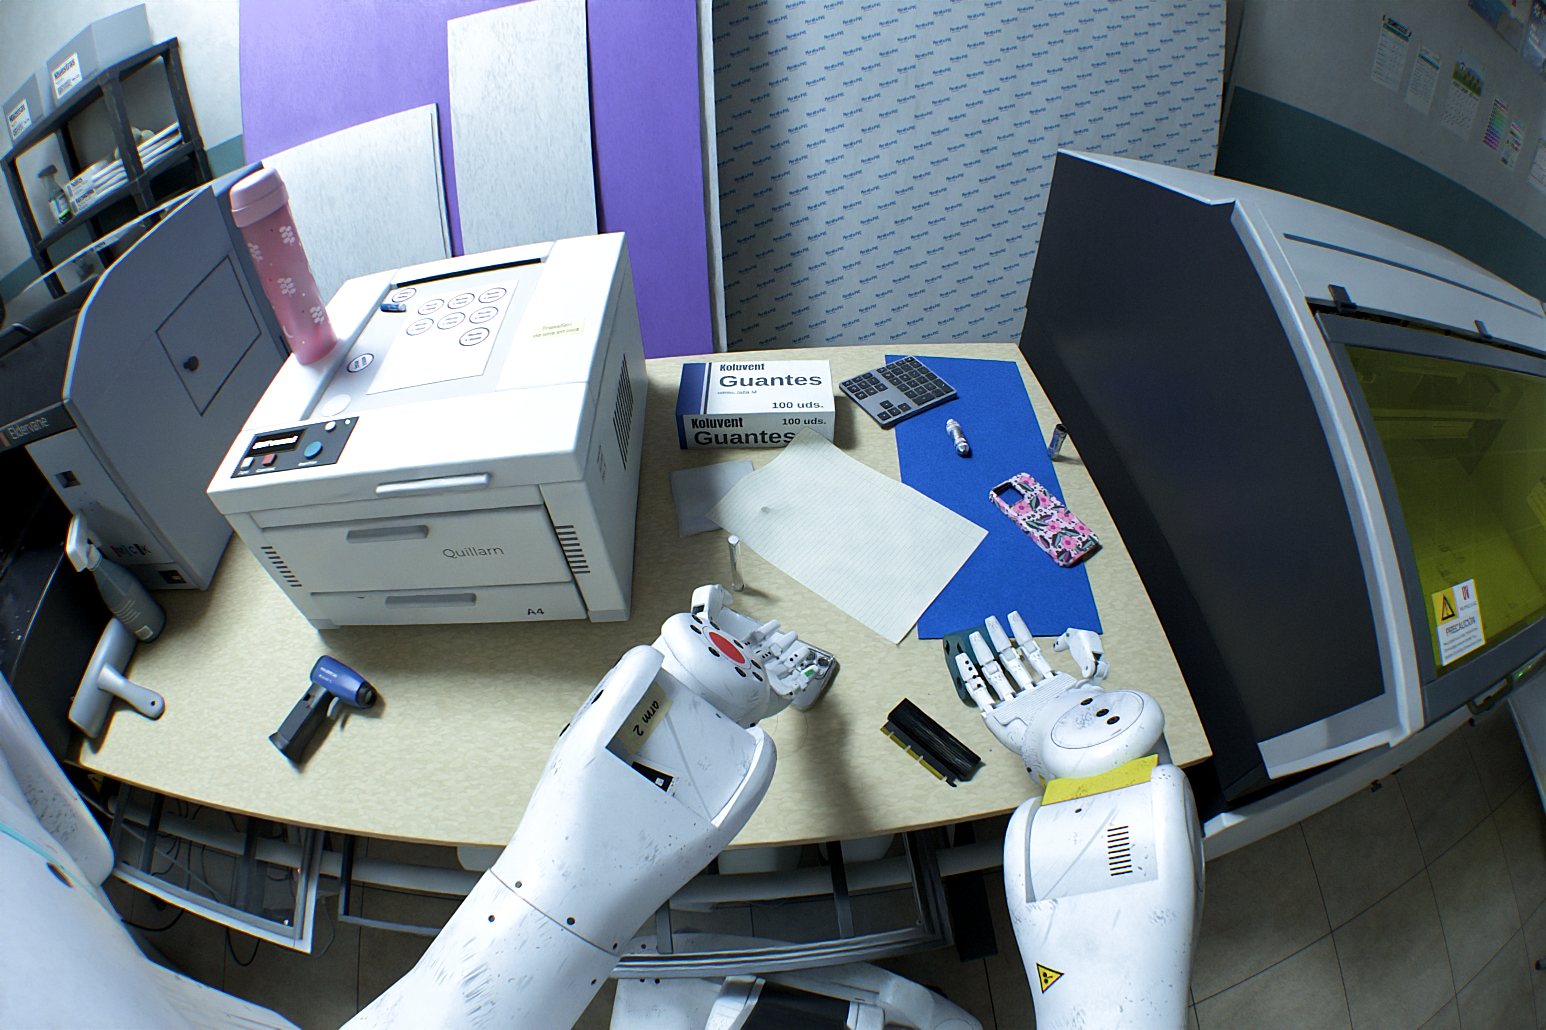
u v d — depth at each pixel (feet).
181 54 3.328
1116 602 2.512
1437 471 2.625
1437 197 5.794
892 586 2.570
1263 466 1.913
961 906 3.525
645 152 4.317
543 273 2.503
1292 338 1.685
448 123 3.947
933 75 4.678
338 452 1.781
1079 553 2.624
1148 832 0.852
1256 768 1.922
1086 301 3.058
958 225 5.489
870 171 5.151
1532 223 5.732
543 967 0.753
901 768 2.076
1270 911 3.474
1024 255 5.692
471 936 0.757
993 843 2.340
